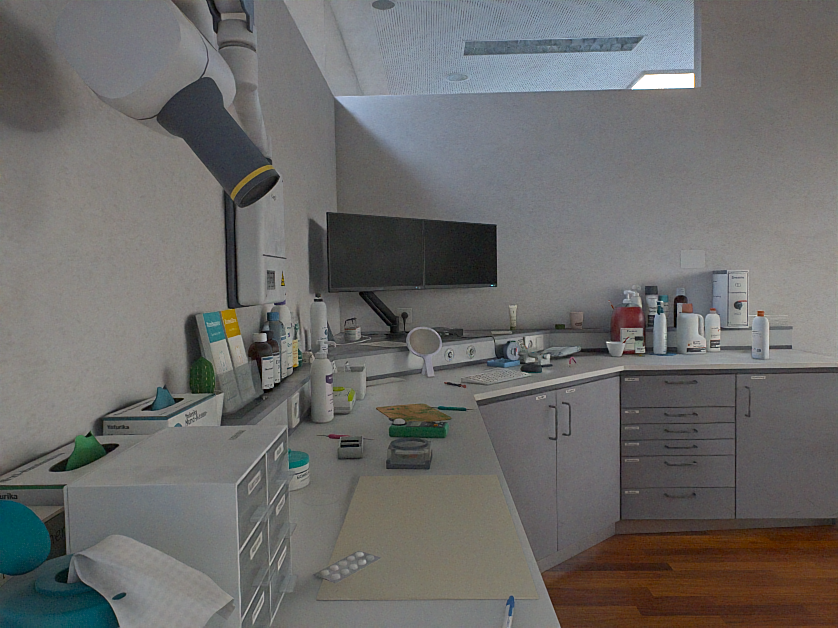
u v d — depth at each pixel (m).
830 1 3.371
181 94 0.737
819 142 3.407
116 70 0.676
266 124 1.996
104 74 0.677
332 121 3.379
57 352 0.860
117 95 0.685
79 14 0.675
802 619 2.190
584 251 3.466
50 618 0.450
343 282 2.692
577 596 2.377
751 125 3.412
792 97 3.400
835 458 2.857
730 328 3.340
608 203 3.451
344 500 1.155
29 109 0.809
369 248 2.786
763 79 3.399
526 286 3.483
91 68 0.677
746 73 3.400
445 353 2.817
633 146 3.433
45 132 0.842
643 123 3.425
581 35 4.231
